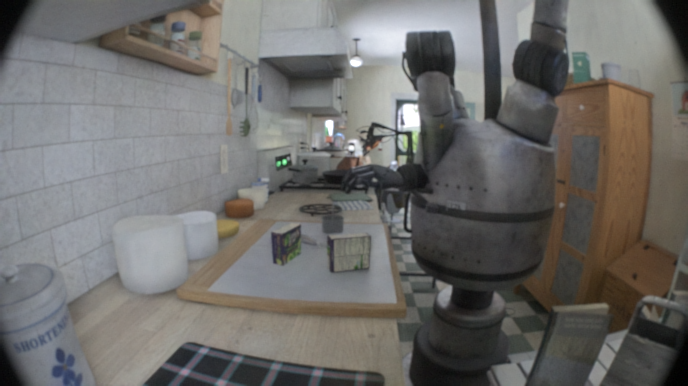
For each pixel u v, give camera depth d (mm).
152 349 394
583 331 358
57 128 429
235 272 656
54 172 433
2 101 277
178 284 603
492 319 774
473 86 6635
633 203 1329
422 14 3509
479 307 811
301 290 589
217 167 1228
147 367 352
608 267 1344
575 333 364
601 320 344
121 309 485
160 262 561
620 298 1200
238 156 1448
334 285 617
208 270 657
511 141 612
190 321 489
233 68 1314
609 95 1235
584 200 1557
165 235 567
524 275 682
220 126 1229
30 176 369
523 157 609
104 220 594
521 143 604
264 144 1840
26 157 355
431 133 649
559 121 1807
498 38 729
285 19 1569
